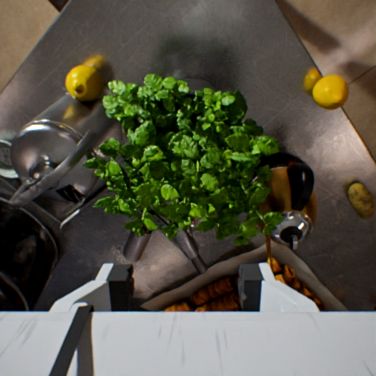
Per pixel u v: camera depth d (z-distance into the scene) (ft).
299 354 0.292
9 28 4.398
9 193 2.508
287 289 0.432
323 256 2.651
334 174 2.194
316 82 1.851
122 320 0.337
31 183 1.708
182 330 0.322
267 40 1.743
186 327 0.326
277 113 1.975
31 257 2.401
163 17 1.716
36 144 1.563
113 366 0.282
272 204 1.856
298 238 1.836
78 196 1.767
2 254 2.193
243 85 1.892
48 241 2.633
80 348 0.301
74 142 1.568
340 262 2.676
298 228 1.796
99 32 1.783
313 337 0.312
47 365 0.283
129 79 1.922
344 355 0.291
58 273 3.036
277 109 1.961
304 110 1.952
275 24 1.696
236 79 1.875
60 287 3.160
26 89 2.006
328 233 2.503
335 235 2.510
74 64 1.894
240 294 0.506
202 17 1.702
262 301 0.463
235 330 0.322
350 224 2.435
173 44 1.790
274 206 1.844
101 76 1.842
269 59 1.798
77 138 1.579
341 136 2.031
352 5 3.949
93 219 2.474
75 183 1.681
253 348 0.299
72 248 2.820
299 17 4.066
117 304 0.473
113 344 0.306
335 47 4.234
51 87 1.986
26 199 1.532
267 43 1.752
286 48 1.759
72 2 1.707
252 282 0.459
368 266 2.679
